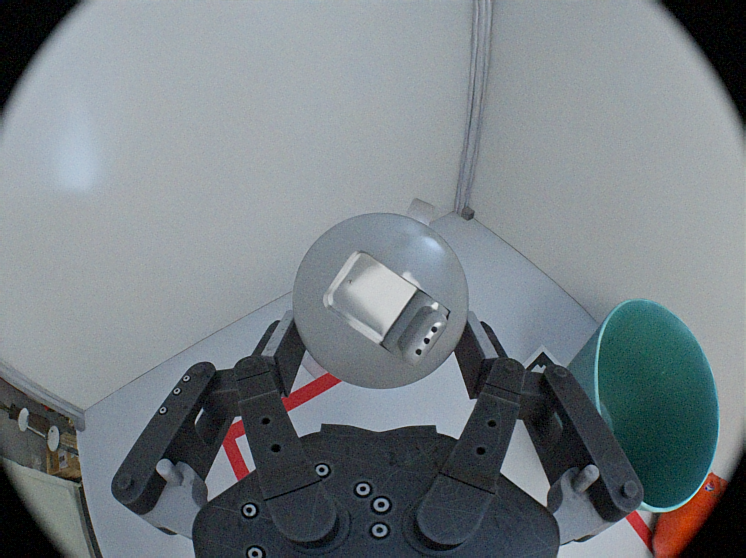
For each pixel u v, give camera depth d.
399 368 0.102
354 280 0.111
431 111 0.489
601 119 0.300
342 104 0.389
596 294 0.483
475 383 0.094
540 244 0.582
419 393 0.457
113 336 0.384
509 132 0.498
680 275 0.272
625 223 0.356
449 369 0.480
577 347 0.473
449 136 0.564
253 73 0.279
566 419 0.060
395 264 0.099
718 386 0.197
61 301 0.267
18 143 0.098
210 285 0.476
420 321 0.083
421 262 0.100
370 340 0.100
